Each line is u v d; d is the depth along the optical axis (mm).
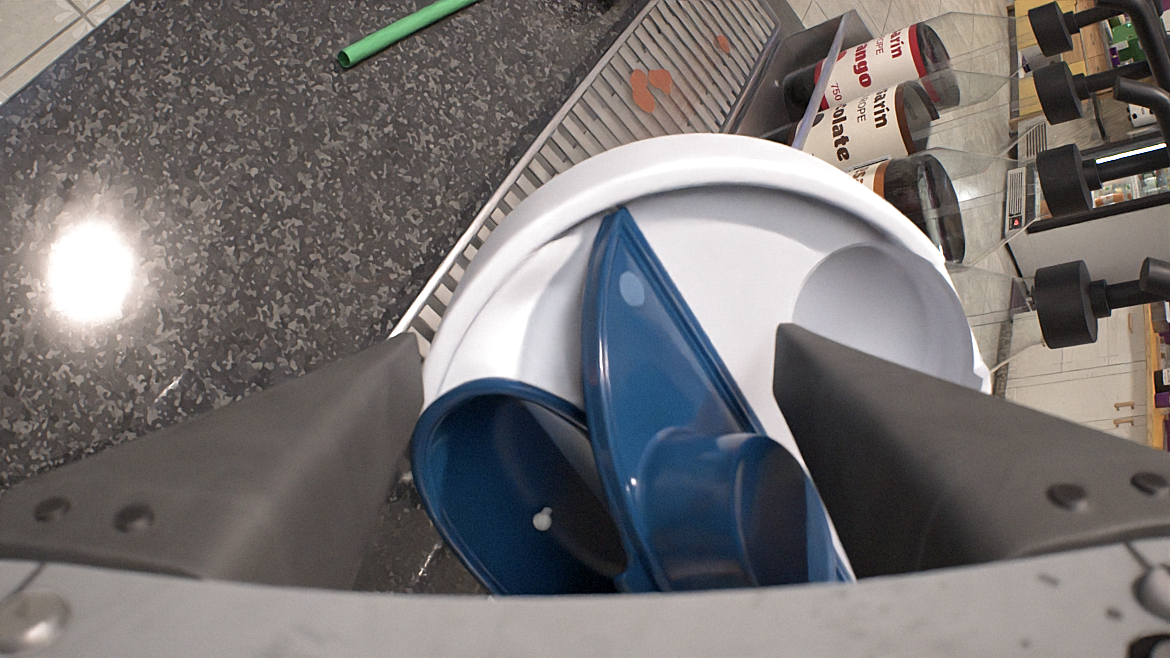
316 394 98
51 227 252
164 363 281
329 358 333
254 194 318
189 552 58
